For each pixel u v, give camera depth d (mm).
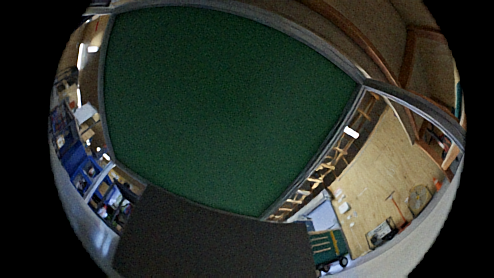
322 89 482
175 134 568
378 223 1477
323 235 1621
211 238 135
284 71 452
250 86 478
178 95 480
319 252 1290
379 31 343
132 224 84
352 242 1805
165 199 151
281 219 5222
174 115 522
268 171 684
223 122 545
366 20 331
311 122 552
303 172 677
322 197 3471
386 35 341
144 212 112
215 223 159
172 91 470
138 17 262
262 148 611
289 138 588
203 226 146
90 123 2265
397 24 262
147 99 475
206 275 80
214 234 142
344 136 3315
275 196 803
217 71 446
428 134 755
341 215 2667
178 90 470
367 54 426
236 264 111
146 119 523
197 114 524
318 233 1620
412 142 741
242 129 562
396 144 1839
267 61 434
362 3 279
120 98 451
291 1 345
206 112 522
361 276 62
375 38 372
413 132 673
